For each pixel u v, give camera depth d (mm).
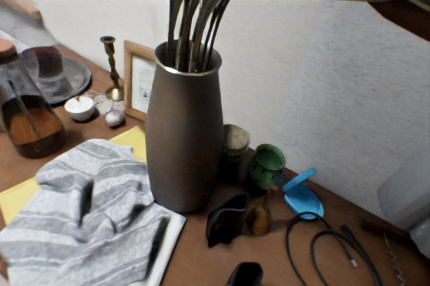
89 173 527
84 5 797
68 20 888
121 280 389
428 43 398
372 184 565
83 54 951
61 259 403
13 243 401
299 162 643
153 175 442
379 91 461
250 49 554
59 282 374
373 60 441
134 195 468
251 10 508
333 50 465
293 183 514
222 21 556
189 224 482
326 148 579
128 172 516
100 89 772
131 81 643
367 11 412
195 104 343
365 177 565
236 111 671
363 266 476
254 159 541
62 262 402
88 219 432
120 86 761
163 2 619
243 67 587
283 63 529
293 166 661
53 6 894
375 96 469
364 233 528
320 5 440
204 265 431
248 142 572
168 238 444
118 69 876
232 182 574
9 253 393
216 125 391
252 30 529
